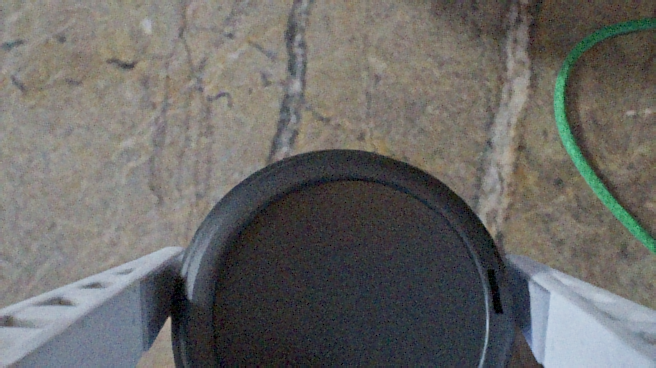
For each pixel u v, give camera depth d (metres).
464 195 0.213
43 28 0.218
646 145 0.223
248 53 0.221
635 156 0.222
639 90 0.229
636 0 0.240
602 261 0.210
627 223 0.211
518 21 0.233
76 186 0.204
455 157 0.216
